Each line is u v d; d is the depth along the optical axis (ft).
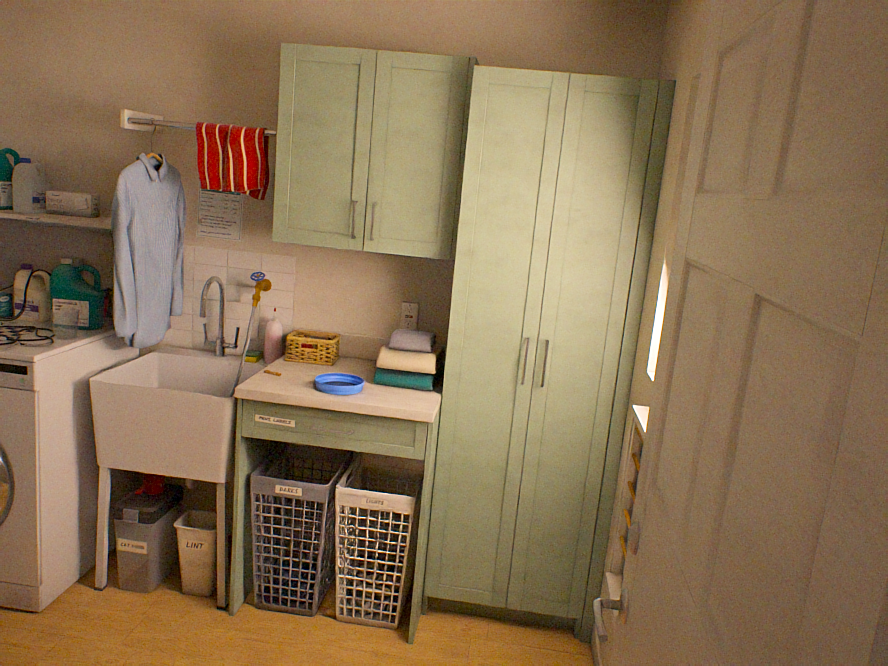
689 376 3.718
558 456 9.062
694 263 3.880
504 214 8.594
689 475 3.494
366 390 9.006
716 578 2.898
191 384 10.475
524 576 9.411
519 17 9.480
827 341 2.165
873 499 1.739
